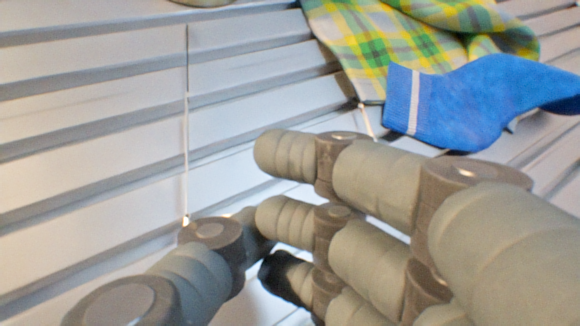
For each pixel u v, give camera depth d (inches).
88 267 5.37
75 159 5.59
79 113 5.95
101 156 5.76
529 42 10.56
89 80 6.61
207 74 7.28
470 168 2.07
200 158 6.86
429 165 2.15
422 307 2.23
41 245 4.91
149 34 7.22
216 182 6.26
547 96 9.59
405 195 2.20
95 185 5.56
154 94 6.63
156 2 7.68
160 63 7.21
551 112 10.87
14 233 4.88
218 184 6.26
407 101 8.68
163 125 6.40
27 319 4.49
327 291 3.47
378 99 8.45
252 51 8.56
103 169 5.67
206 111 6.86
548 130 10.96
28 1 6.58
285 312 5.66
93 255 5.08
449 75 9.67
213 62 7.48
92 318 2.33
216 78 7.31
